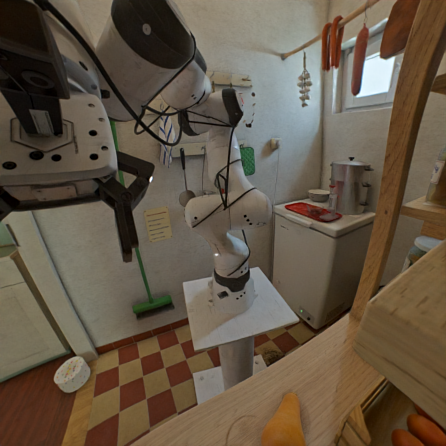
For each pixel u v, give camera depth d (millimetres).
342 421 249
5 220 831
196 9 945
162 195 1196
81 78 169
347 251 1229
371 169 1146
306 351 437
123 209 147
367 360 53
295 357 426
